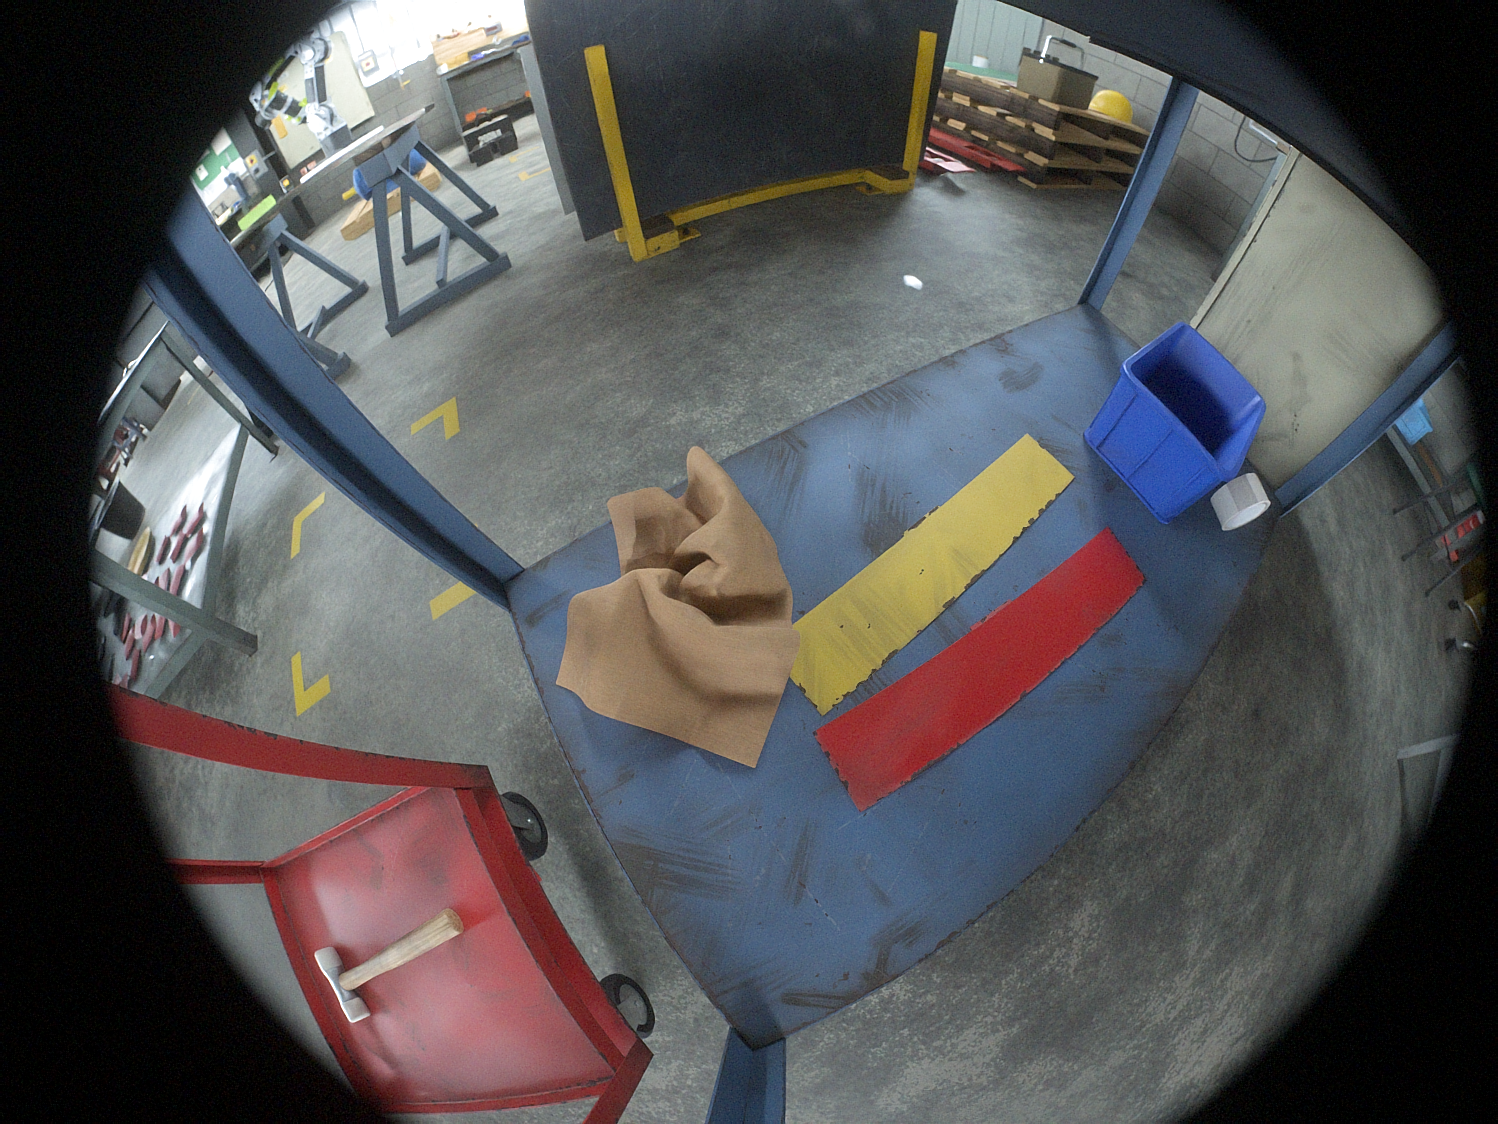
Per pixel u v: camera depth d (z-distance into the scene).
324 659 0.623
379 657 0.635
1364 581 0.671
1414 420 0.681
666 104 0.832
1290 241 0.335
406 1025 0.227
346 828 0.340
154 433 1.215
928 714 0.422
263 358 0.153
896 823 0.377
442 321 1.096
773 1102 0.182
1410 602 0.619
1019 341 0.678
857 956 0.317
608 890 0.499
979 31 1.914
